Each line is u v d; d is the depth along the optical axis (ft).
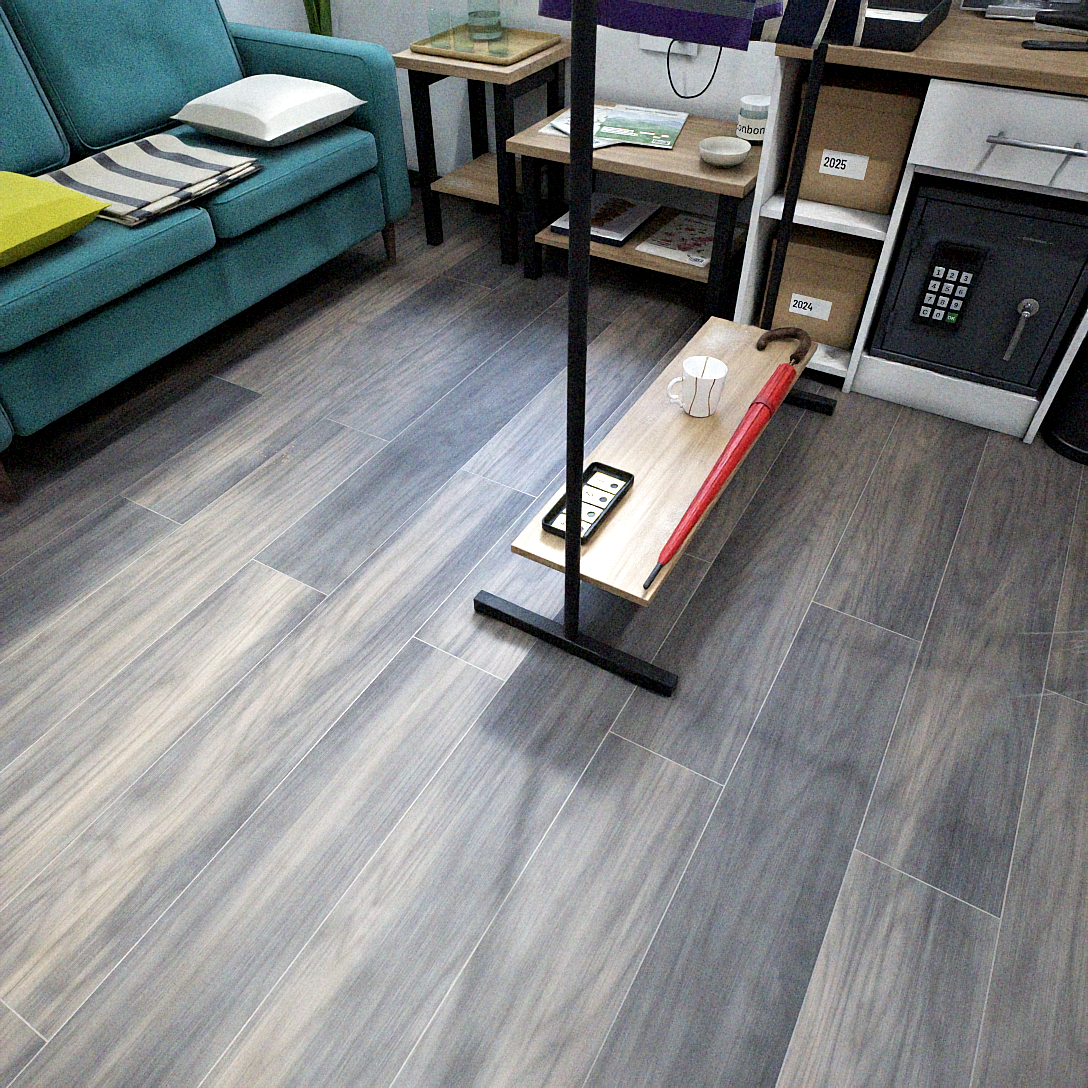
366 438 6.290
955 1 6.035
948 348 6.110
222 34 7.358
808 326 6.820
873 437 6.225
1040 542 5.382
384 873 3.837
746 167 6.712
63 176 6.144
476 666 4.703
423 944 3.605
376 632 4.895
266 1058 3.295
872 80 5.734
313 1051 3.311
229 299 6.649
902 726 4.381
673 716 4.444
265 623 4.956
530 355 7.132
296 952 3.587
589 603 5.042
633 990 3.461
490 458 6.093
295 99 6.725
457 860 3.878
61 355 5.582
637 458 5.131
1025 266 5.518
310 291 8.037
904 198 5.563
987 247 5.566
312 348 7.260
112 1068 3.275
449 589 5.140
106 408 6.624
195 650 4.812
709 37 3.006
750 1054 3.285
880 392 6.556
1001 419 6.191
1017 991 3.440
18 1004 3.448
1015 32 5.356
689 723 4.410
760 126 6.913
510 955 3.568
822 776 4.173
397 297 7.926
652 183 8.404
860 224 5.880
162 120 7.067
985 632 4.840
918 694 4.528
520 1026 3.368
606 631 4.880
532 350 7.191
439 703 4.523
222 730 4.413
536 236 7.820
